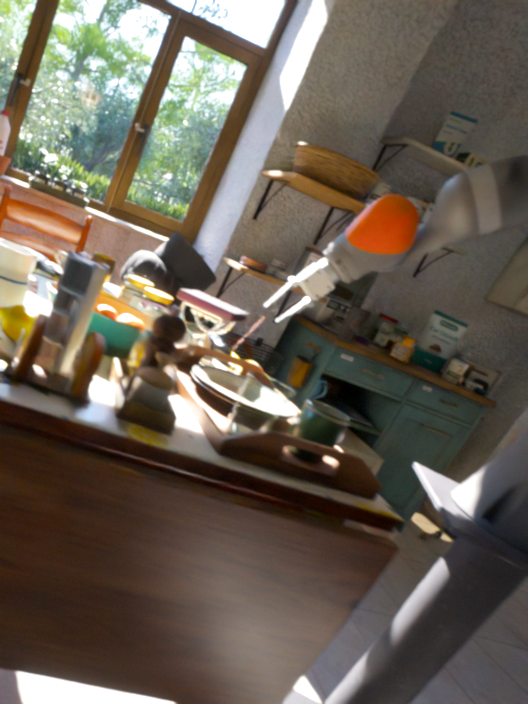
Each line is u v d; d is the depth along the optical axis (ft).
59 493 2.359
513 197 3.369
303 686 5.145
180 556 2.552
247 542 2.535
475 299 9.301
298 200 7.715
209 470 2.470
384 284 9.107
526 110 8.061
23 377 2.385
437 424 8.564
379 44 6.888
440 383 8.164
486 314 9.434
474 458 10.195
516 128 8.146
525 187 3.344
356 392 9.418
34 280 4.643
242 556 2.571
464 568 3.351
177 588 2.639
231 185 8.437
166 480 2.374
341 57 6.922
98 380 2.922
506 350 9.773
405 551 8.852
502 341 9.685
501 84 7.884
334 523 2.602
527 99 8.004
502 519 3.117
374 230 3.801
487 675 6.402
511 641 7.375
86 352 2.542
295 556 2.588
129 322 3.433
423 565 8.611
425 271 9.040
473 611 3.345
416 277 9.080
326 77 7.017
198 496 2.405
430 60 7.667
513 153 8.289
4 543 2.462
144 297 4.367
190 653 2.844
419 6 6.773
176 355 3.711
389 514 2.658
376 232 3.795
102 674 2.879
